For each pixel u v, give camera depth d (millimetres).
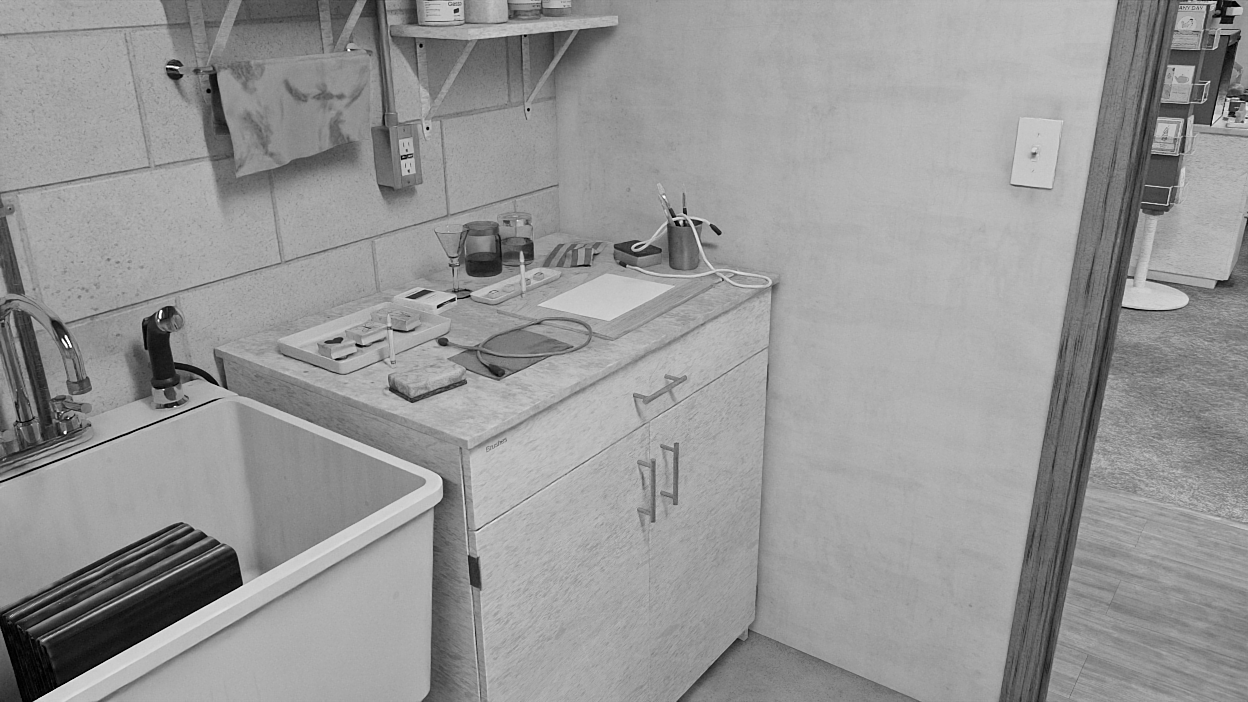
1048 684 2028
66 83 1379
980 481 1902
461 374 1487
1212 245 4672
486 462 1388
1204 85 4490
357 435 1500
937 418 1914
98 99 1419
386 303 1784
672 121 2064
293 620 1156
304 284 1780
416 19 1857
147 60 1464
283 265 1735
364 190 1844
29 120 1351
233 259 1652
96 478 1402
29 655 1201
